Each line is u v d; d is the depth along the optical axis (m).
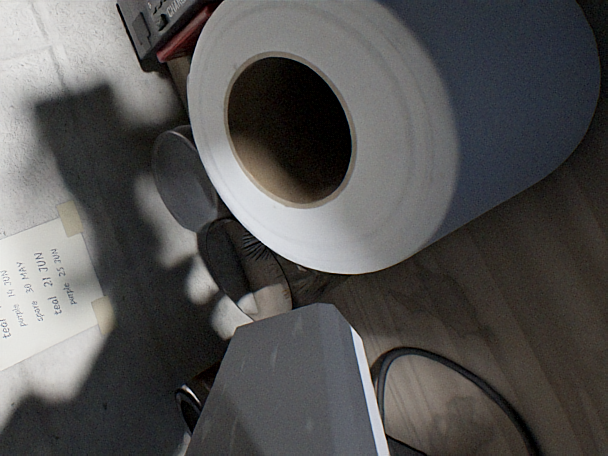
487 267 0.244
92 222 0.411
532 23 0.168
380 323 0.320
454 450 0.297
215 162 0.272
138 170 0.438
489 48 0.156
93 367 0.383
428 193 0.159
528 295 0.230
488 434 0.272
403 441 0.334
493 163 0.159
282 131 0.265
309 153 0.261
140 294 0.410
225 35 0.230
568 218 0.206
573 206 0.203
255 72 0.237
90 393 0.377
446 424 0.296
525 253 0.226
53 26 0.443
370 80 0.166
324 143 0.268
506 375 0.252
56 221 0.400
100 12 0.464
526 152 0.169
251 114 0.257
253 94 0.252
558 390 0.231
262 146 0.258
